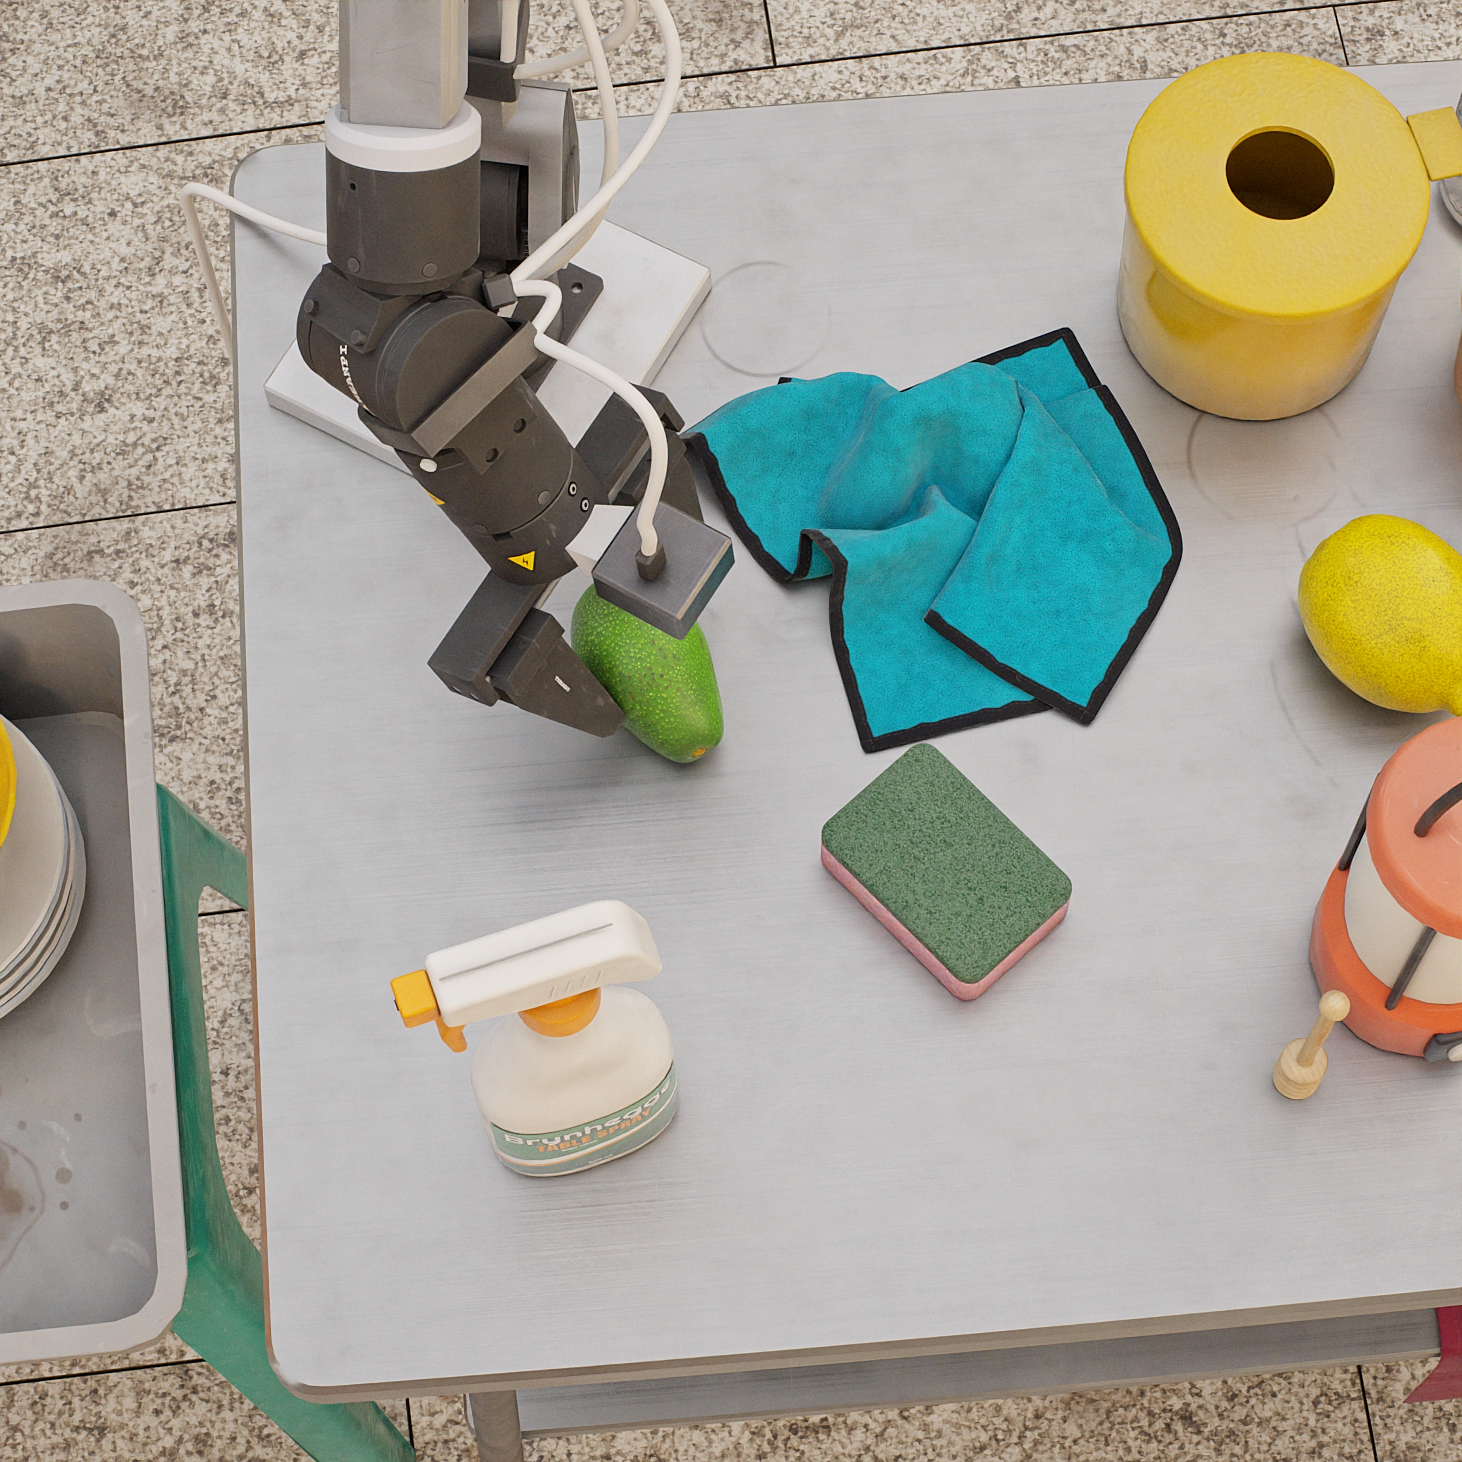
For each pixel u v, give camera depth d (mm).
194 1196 1760
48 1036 1786
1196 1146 1456
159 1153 1642
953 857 1469
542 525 1391
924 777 1483
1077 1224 1444
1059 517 1542
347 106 1268
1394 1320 1891
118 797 1834
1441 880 1315
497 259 1468
